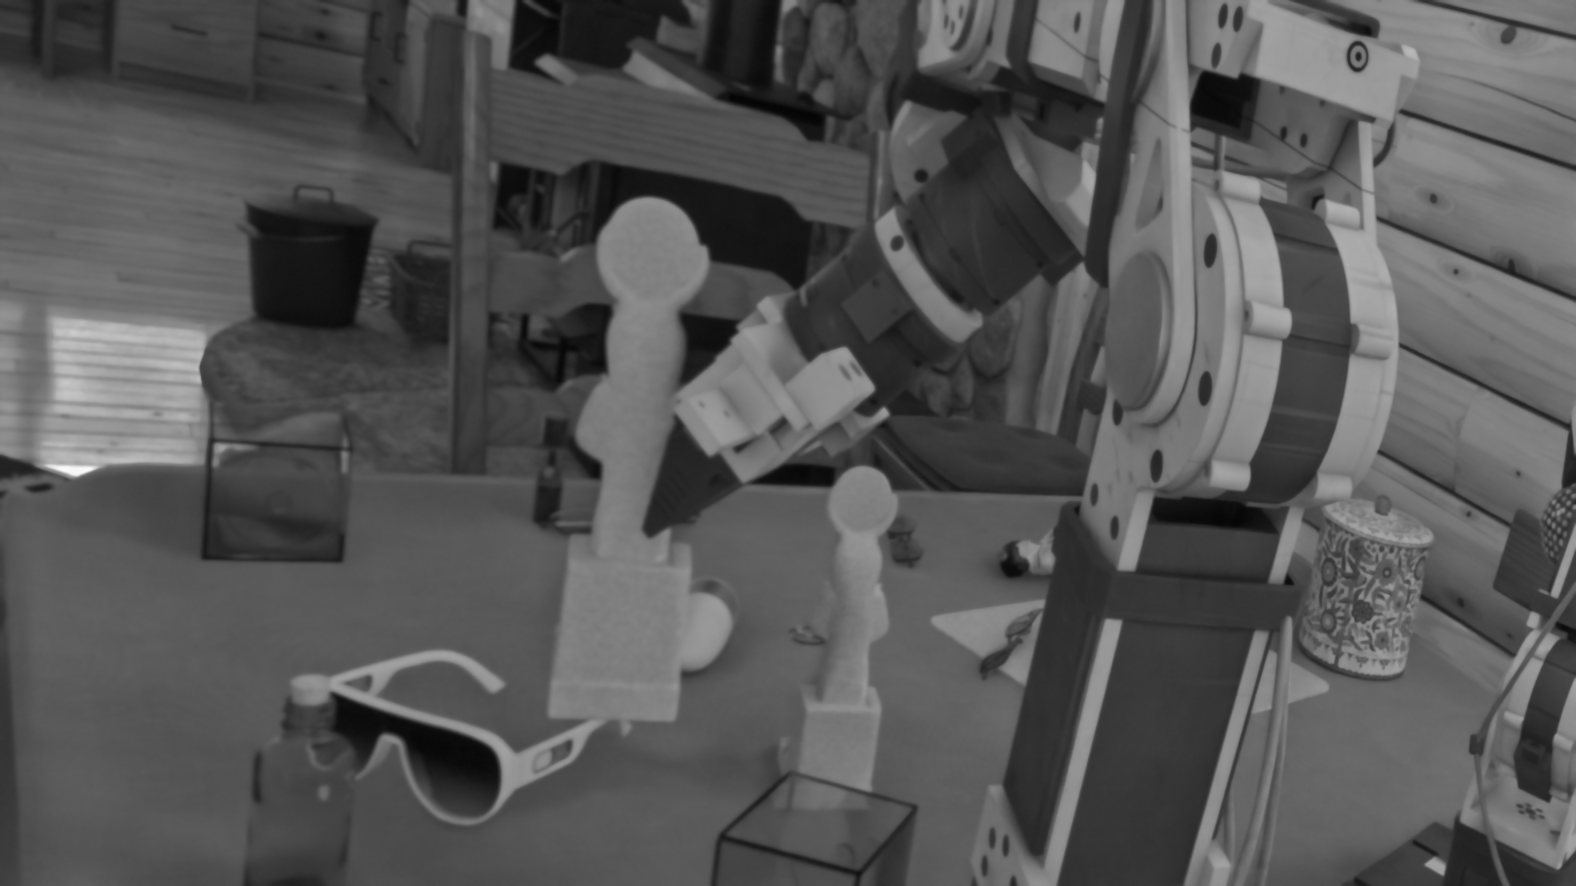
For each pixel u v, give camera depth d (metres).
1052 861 0.470
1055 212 0.620
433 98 5.676
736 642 1.090
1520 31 2.439
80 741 0.749
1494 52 2.459
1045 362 3.434
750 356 0.562
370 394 3.307
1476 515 2.481
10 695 0.919
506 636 0.993
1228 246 0.403
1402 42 2.608
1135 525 0.438
